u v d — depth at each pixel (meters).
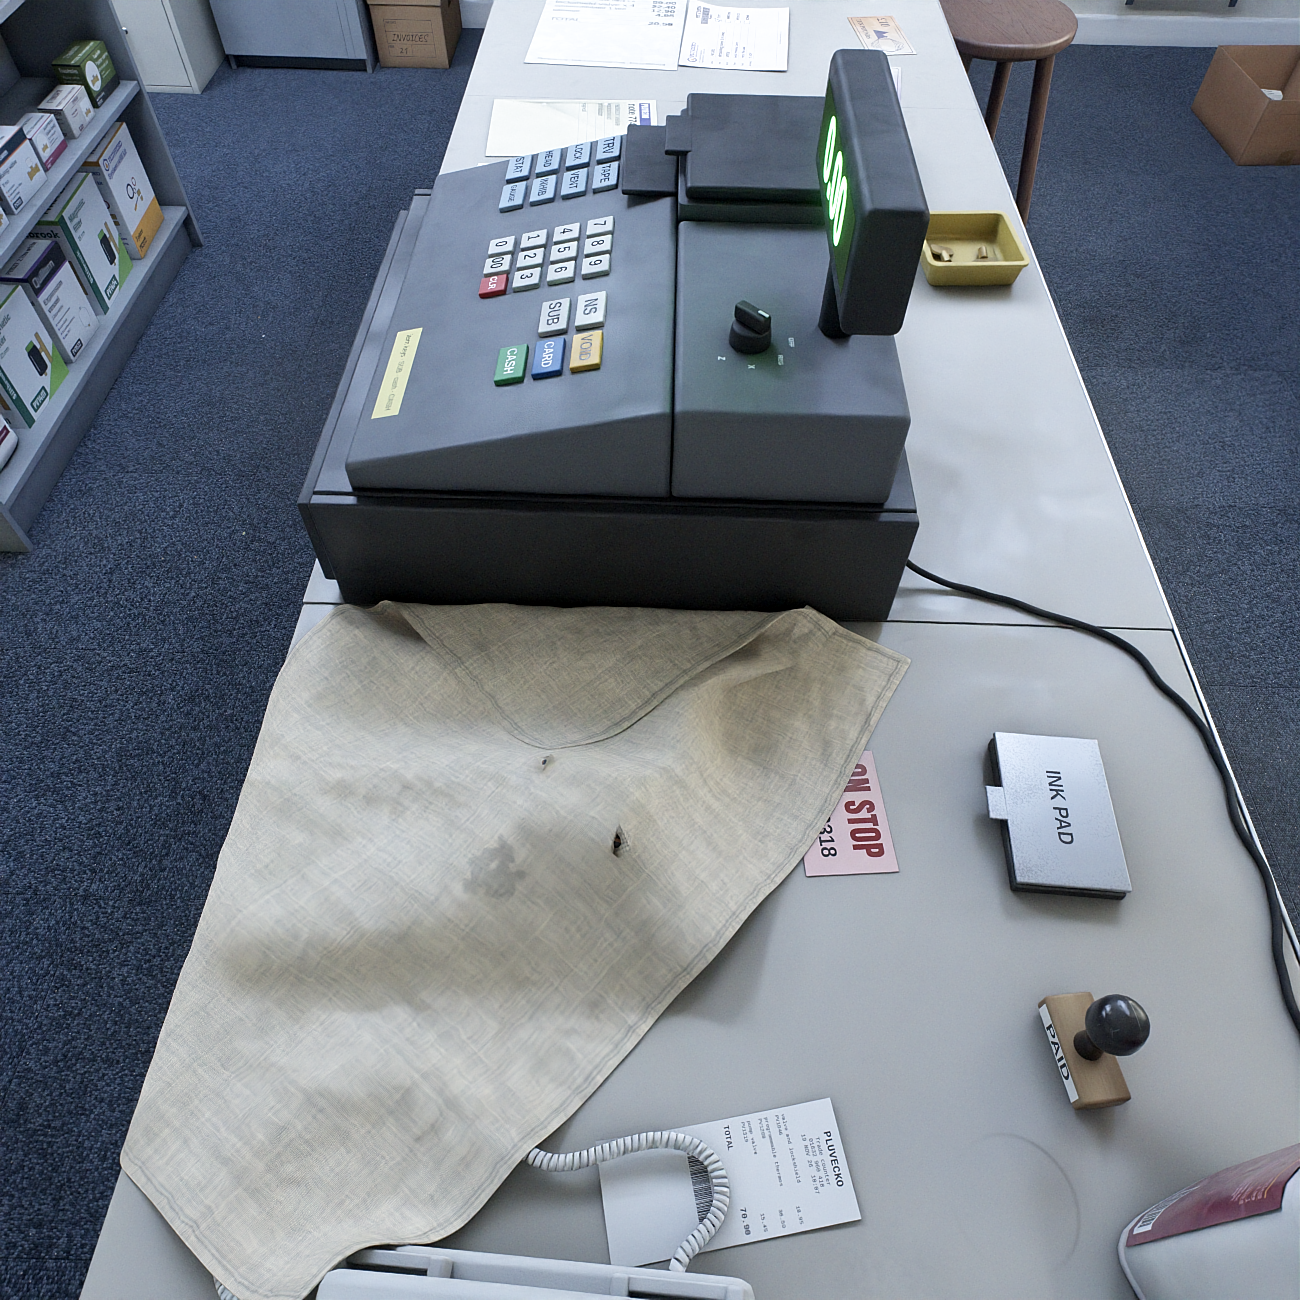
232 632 1.918
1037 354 0.943
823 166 0.618
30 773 1.721
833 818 0.635
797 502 0.658
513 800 0.572
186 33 3.206
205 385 2.378
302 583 1.997
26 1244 1.294
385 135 3.159
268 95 3.316
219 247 2.747
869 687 0.699
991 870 0.616
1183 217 2.921
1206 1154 0.520
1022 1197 0.506
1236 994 0.571
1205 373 2.464
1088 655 0.721
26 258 2.108
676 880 0.564
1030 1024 0.559
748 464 0.629
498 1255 0.453
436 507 0.651
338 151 3.091
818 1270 0.485
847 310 0.533
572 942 0.557
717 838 0.605
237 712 1.804
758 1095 0.533
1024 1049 0.550
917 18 1.428
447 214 0.822
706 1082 0.537
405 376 0.687
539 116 1.222
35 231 2.174
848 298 0.528
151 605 1.956
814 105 0.801
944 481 0.833
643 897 0.556
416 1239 0.474
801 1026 0.556
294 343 2.485
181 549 2.049
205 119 3.204
